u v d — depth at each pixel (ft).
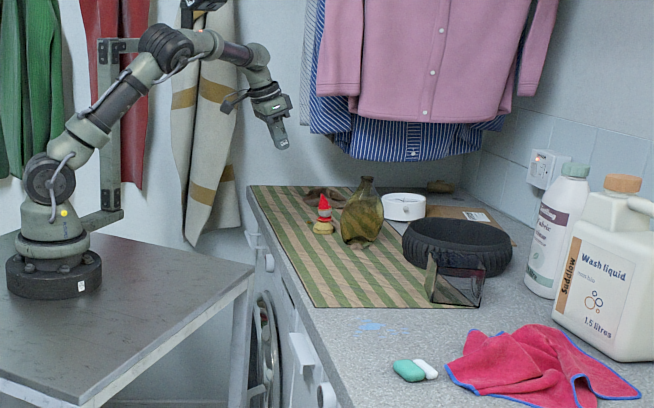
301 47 5.754
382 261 4.218
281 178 6.166
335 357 3.000
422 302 3.605
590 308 3.112
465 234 4.442
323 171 6.149
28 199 3.570
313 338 3.345
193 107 5.588
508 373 2.769
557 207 3.540
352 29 4.406
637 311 2.877
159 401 6.967
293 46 5.750
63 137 3.513
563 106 4.620
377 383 2.788
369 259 4.250
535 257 3.747
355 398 2.674
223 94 5.434
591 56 4.323
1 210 6.224
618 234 2.987
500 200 5.433
